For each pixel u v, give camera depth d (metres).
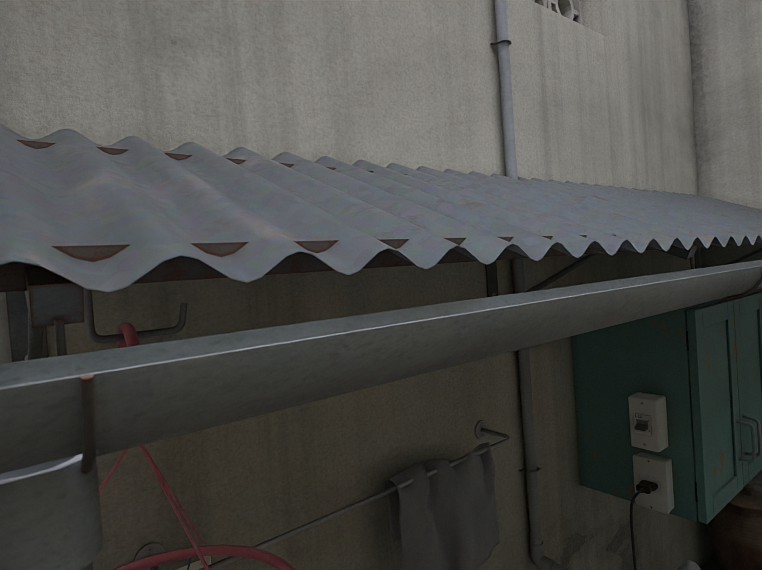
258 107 0.792
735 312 1.258
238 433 0.758
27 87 0.604
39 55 0.613
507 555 1.151
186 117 0.722
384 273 0.945
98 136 0.651
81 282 0.257
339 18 0.895
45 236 0.290
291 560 0.808
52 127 0.619
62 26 0.629
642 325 1.185
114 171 0.459
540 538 1.181
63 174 0.462
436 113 1.043
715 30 1.848
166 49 0.707
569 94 1.369
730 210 1.442
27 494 0.196
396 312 0.404
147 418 0.214
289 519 0.808
